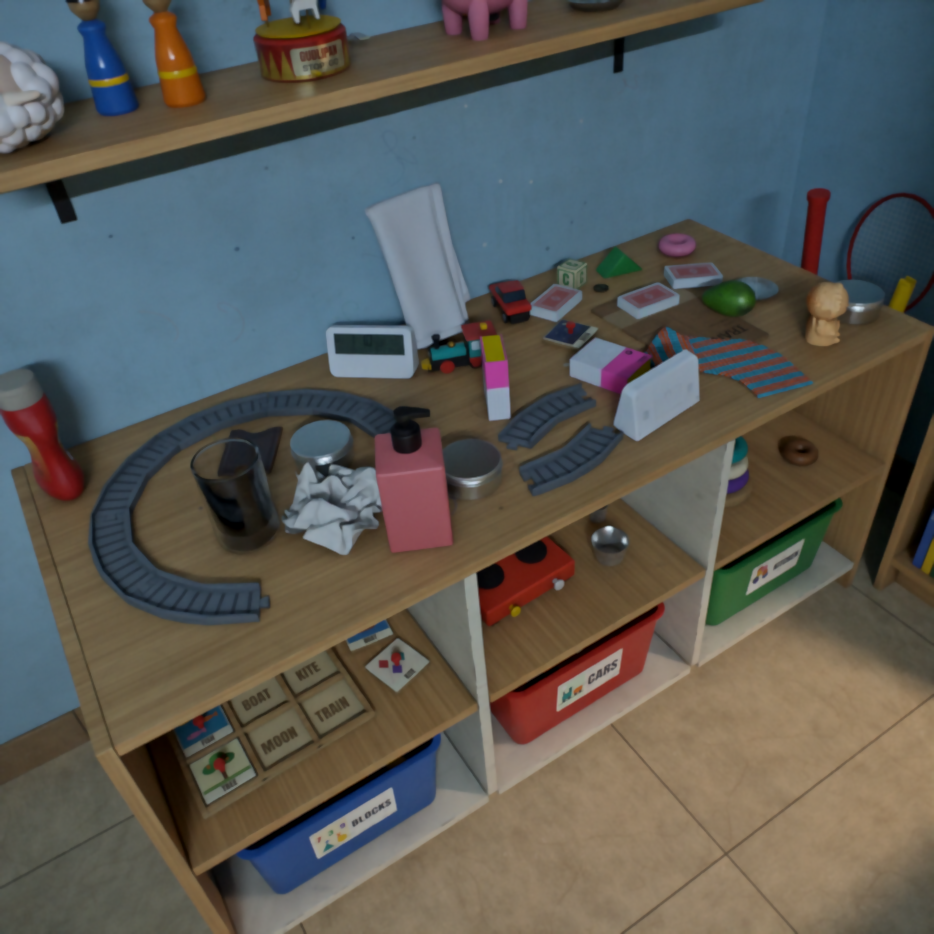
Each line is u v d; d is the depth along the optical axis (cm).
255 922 118.9
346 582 97.4
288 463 115.4
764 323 134.5
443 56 103.3
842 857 127.5
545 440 115.2
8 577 127.9
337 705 115.7
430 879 129.4
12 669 136.9
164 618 94.9
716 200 169.0
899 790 134.9
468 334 126.9
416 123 125.1
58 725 147.1
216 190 114.4
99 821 140.7
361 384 129.3
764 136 166.8
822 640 158.5
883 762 138.8
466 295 139.5
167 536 105.7
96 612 96.6
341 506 105.9
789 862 127.5
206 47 104.6
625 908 124.1
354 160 122.9
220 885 123.3
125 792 86.8
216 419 124.0
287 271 126.4
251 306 126.2
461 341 136.9
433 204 130.5
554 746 136.8
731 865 127.7
